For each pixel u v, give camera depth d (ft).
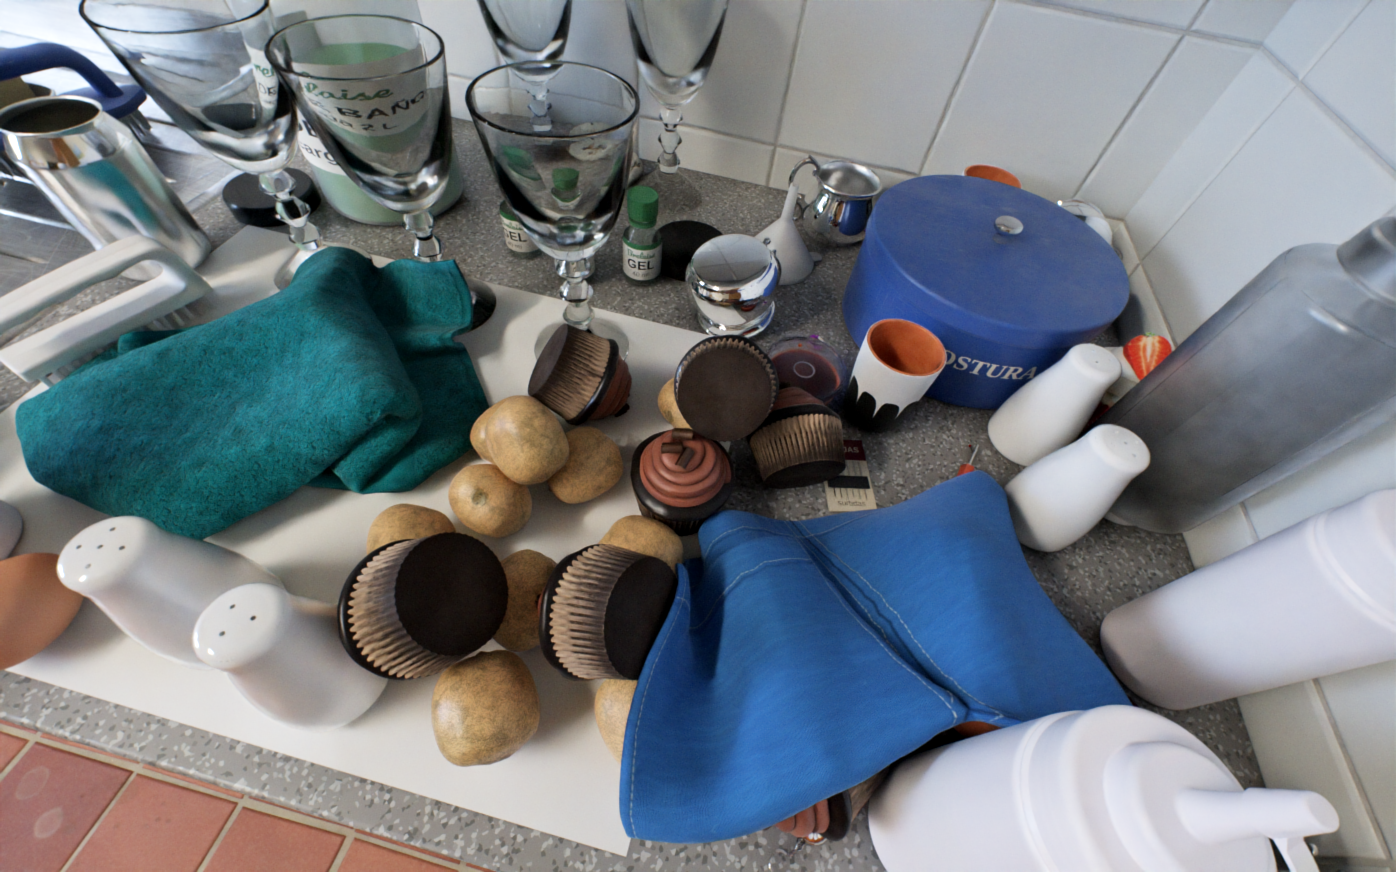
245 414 1.061
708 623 0.961
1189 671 0.930
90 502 0.995
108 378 1.049
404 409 1.066
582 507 1.165
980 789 0.602
